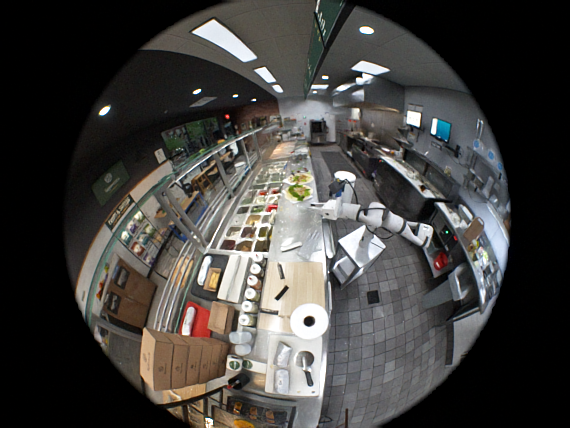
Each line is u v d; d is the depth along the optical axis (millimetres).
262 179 1924
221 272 800
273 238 970
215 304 549
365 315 1017
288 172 1761
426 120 858
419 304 807
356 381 441
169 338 187
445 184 803
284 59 933
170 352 137
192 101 1563
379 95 1327
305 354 393
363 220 468
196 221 2439
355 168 3501
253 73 1317
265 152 2823
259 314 588
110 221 516
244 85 1871
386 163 1762
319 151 5001
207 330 497
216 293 686
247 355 408
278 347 412
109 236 709
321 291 643
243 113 5060
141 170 1431
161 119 1409
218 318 511
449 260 757
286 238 939
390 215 409
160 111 1041
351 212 507
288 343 450
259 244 1113
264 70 1244
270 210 1391
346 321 1033
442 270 752
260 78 1655
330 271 1471
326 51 329
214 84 1259
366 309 1065
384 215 410
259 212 1470
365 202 2336
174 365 112
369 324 926
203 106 2325
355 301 1173
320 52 377
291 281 715
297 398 194
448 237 656
